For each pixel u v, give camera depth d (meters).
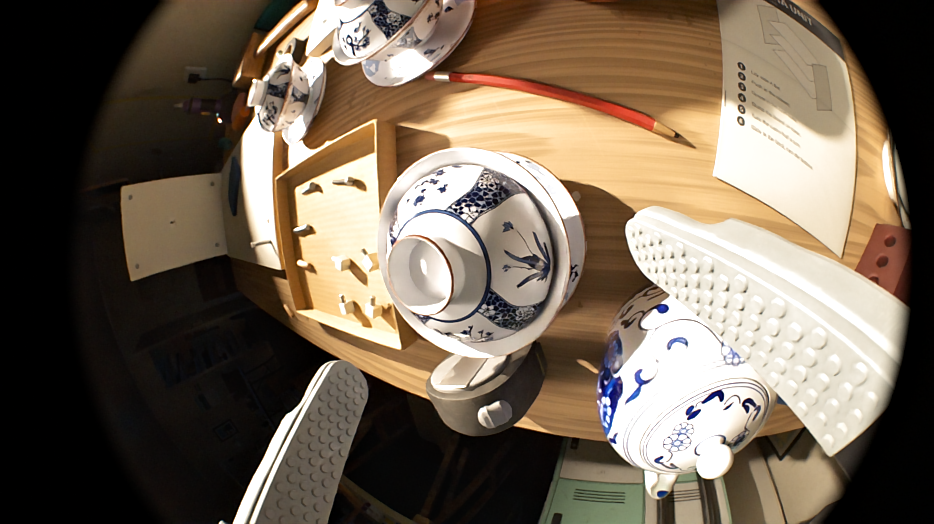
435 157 0.104
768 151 0.073
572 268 0.134
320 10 0.156
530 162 0.125
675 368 0.064
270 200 0.260
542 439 1.137
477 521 0.955
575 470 0.543
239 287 0.542
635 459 0.072
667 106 0.099
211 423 1.607
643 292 0.117
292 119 0.184
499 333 0.106
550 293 0.103
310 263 0.257
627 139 0.115
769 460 0.404
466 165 0.102
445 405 0.124
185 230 0.344
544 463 1.183
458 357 0.165
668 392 0.063
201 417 1.479
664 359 0.069
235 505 1.281
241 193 0.332
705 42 0.071
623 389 0.079
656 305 0.091
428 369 0.217
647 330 0.083
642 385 0.072
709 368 0.056
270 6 0.172
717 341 0.058
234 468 2.198
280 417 2.848
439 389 0.131
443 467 0.985
